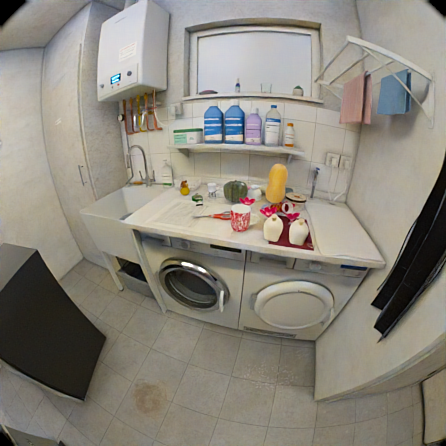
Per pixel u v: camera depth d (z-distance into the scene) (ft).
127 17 1.414
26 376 0.774
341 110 2.267
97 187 3.638
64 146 3.073
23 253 1.603
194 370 2.976
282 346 3.450
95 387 2.131
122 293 4.619
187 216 2.715
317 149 3.065
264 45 2.412
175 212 2.836
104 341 3.166
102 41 1.746
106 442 1.084
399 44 0.632
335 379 1.938
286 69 2.632
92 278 4.962
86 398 1.810
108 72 2.218
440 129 0.661
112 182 4.107
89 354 2.507
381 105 1.347
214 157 3.751
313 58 2.248
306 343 3.441
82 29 1.270
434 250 0.842
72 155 3.153
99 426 1.358
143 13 1.388
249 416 2.106
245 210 2.412
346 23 1.294
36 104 2.353
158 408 2.125
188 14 1.908
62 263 4.751
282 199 3.090
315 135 2.932
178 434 1.696
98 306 4.070
